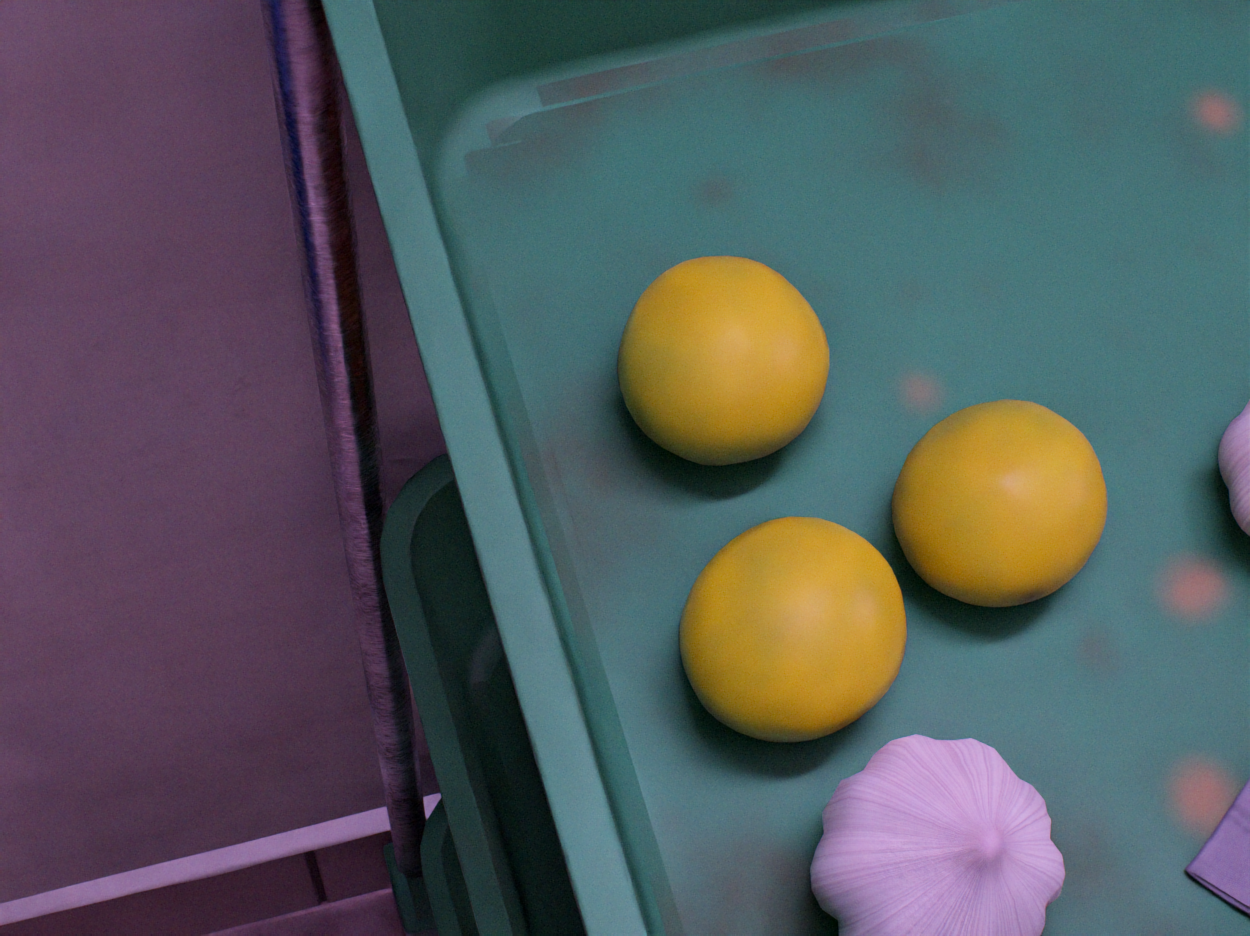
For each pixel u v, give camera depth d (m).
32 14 0.568
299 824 1.134
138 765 1.012
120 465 0.778
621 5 0.564
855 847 0.469
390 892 1.235
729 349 0.508
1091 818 0.508
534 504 0.531
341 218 0.631
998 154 0.574
